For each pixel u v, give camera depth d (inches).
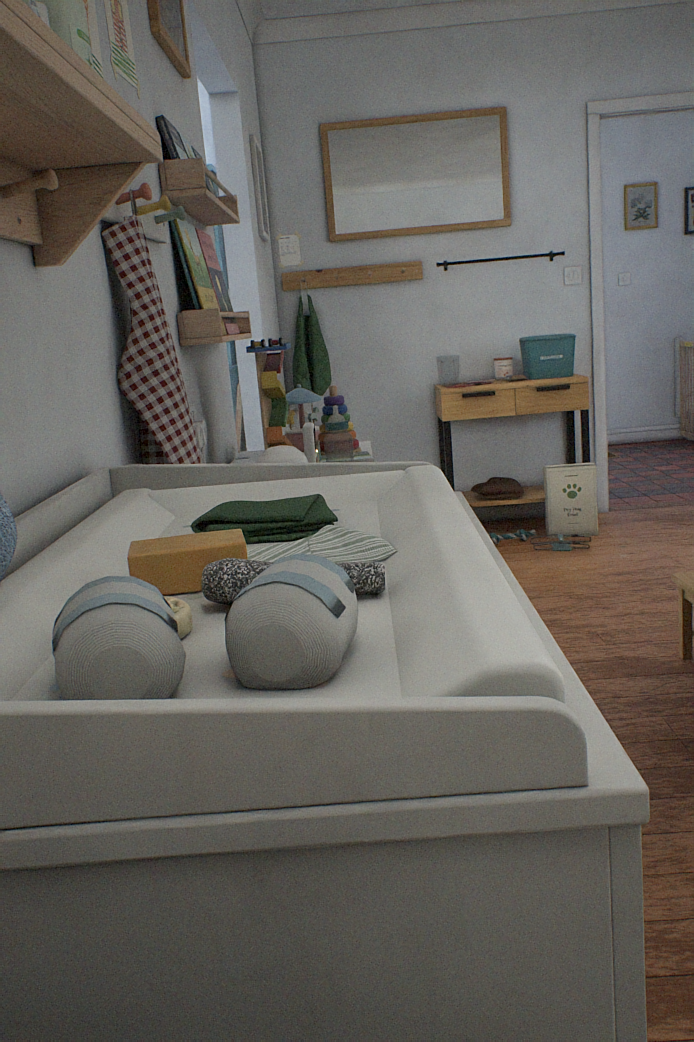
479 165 187.75
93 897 20.15
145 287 60.45
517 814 19.33
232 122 151.97
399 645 25.87
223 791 19.45
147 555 32.49
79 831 19.52
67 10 41.27
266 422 91.21
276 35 183.33
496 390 182.94
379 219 190.04
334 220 189.94
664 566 158.74
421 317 194.67
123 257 59.91
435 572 29.80
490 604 25.35
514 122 186.66
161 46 85.52
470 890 20.06
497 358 190.63
